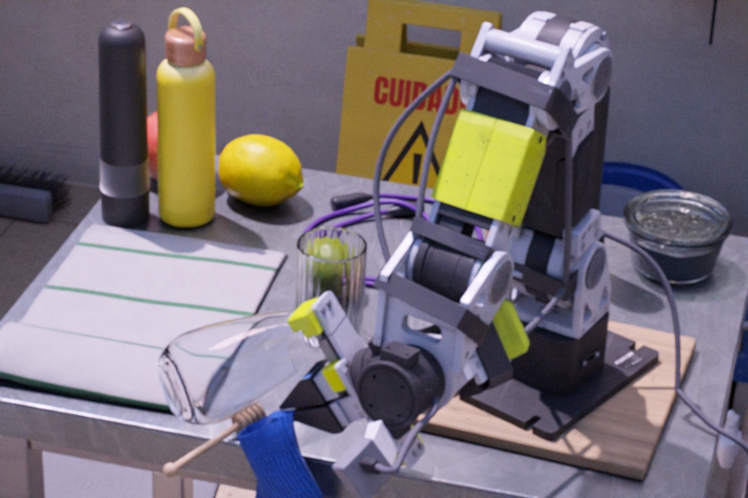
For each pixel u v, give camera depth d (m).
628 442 1.821
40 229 3.930
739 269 2.121
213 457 1.836
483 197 1.643
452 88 1.658
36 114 4.037
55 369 1.877
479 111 1.659
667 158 3.736
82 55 3.948
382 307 1.650
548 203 1.775
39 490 1.972
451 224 1.658
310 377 1.740
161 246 2.107
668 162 3.740
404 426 1.623
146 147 2.121
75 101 4.000
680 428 1.866
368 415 1.638
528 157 1.641
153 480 2.459
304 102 3.873
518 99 1.633
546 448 1.810
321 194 2.229
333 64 3.820
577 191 1.755
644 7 3.612
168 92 2.076
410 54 3.472
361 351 1.732
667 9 3.603
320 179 2.259
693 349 1.967
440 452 1.820
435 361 1.640
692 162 3.727
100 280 2.043
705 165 3.724
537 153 1.654
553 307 1.783
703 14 3.590
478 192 1.645
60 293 2.018
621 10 3.626
